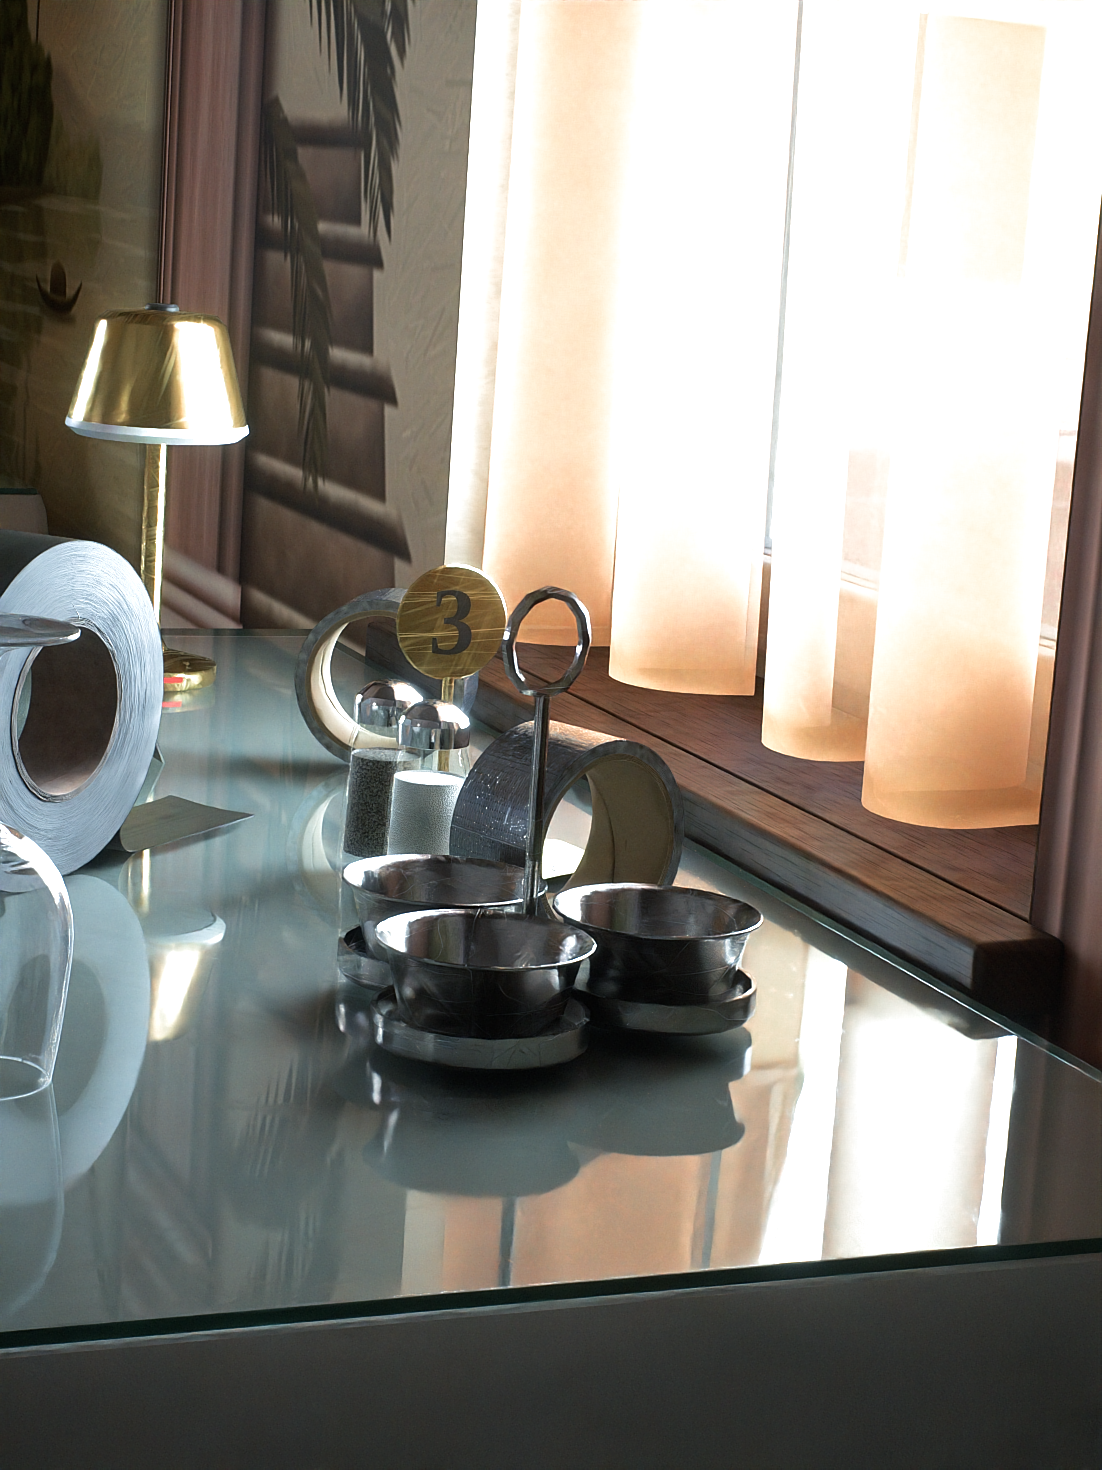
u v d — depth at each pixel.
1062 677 1.250
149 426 1.751
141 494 2.731
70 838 1.333
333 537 2.190
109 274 2.839
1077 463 1.237
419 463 2.010
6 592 1.263
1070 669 1.244
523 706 1.719
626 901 1.198
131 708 1.362
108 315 1.771
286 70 2.289
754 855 1.432
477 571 1.492
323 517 2.212
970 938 1.244
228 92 2.443
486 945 1.140
